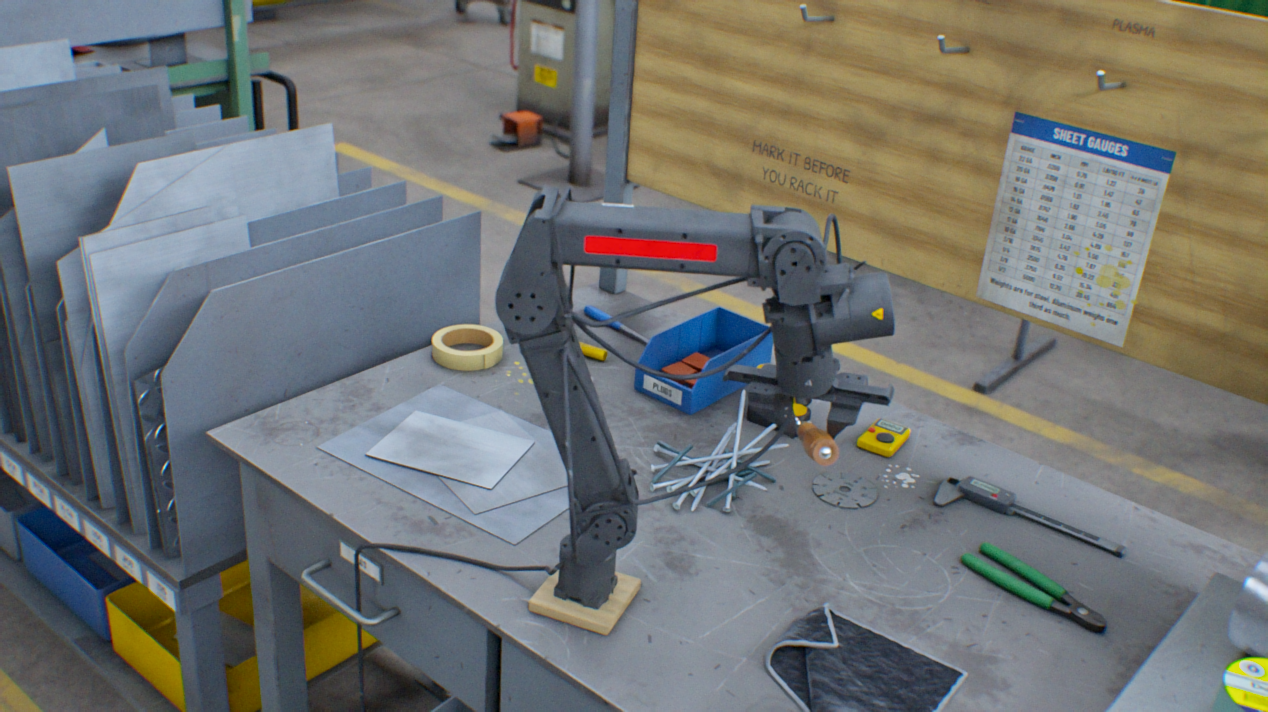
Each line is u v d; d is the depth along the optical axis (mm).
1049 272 1588
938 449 1718
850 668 1295
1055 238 1568
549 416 1244
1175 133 1435
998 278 1637
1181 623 1286
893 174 1693
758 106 1804
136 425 1823
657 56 1897
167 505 1874
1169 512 3269
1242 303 1444
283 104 5957
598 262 1167
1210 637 1269
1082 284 1564
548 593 1358
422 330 2067
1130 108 1460
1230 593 1339
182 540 1839
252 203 2067
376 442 1632
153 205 1933
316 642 2240
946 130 1622
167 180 1942
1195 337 1492
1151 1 1409
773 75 1771
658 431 1710
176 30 2991
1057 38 1491
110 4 2848
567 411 1179
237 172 2031
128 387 1872
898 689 1275
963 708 1261
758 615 1370
